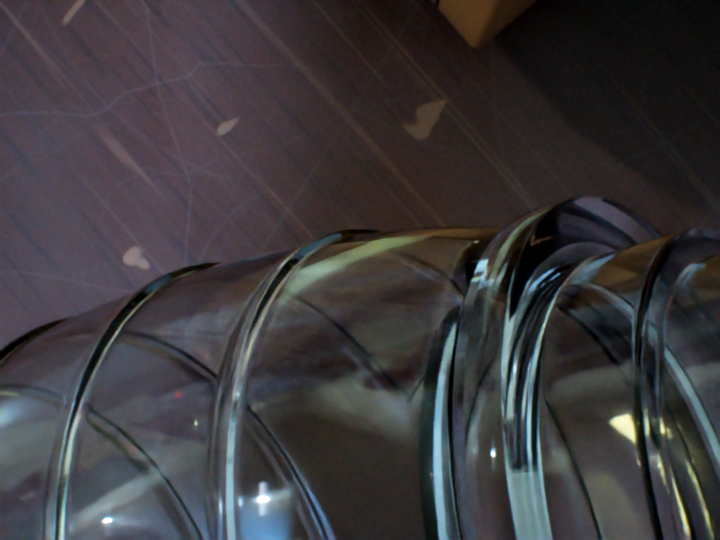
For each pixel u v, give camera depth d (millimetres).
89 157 379
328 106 379
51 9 379
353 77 379
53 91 379
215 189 379
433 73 379
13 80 379
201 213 379
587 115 379
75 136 379
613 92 379
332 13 379
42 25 379
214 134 379
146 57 379
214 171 379
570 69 379
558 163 379
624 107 379
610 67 379
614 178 379
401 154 379
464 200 379
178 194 379
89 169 379
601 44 379
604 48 379
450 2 348
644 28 379
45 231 379
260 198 379
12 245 379
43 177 379
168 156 379
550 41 379
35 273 379
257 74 379
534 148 379
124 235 379
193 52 379
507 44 379
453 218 379
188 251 379
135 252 379
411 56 379
